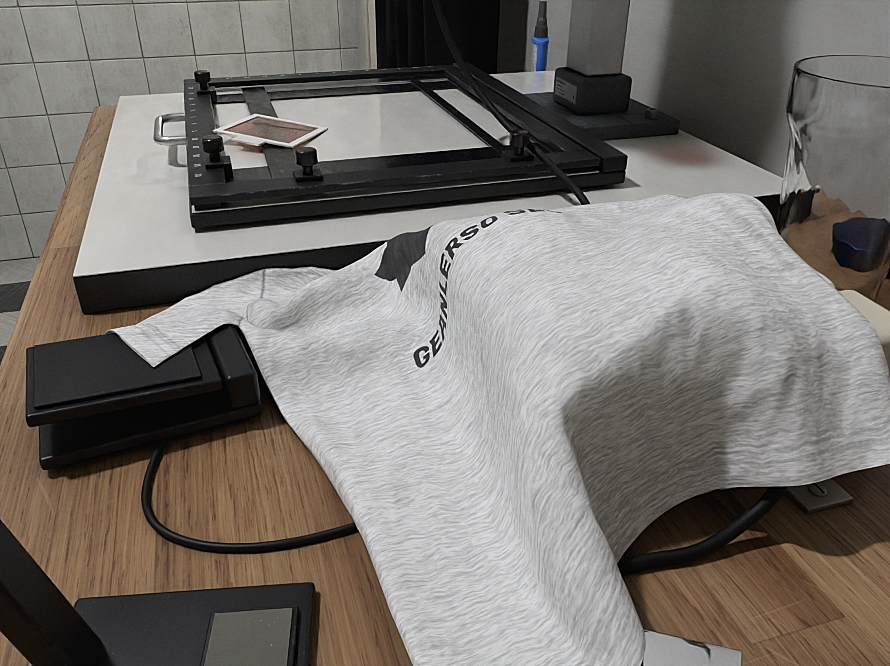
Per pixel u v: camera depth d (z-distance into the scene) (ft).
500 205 1.906
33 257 8.337
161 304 1.632
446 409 1.245
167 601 0.927
